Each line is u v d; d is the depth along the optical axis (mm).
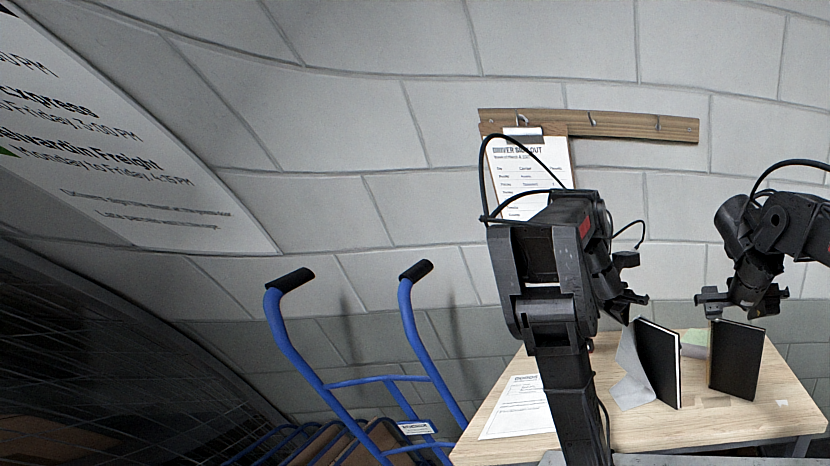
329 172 658
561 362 326
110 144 572
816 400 1611
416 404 1136
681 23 650
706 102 767
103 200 613
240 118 574
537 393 787
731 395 843
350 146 640
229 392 889
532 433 668
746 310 489
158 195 616
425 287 893
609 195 863
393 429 1181
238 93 555
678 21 647
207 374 868
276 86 558
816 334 1342
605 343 1041
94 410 876
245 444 1053
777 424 757
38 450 695
